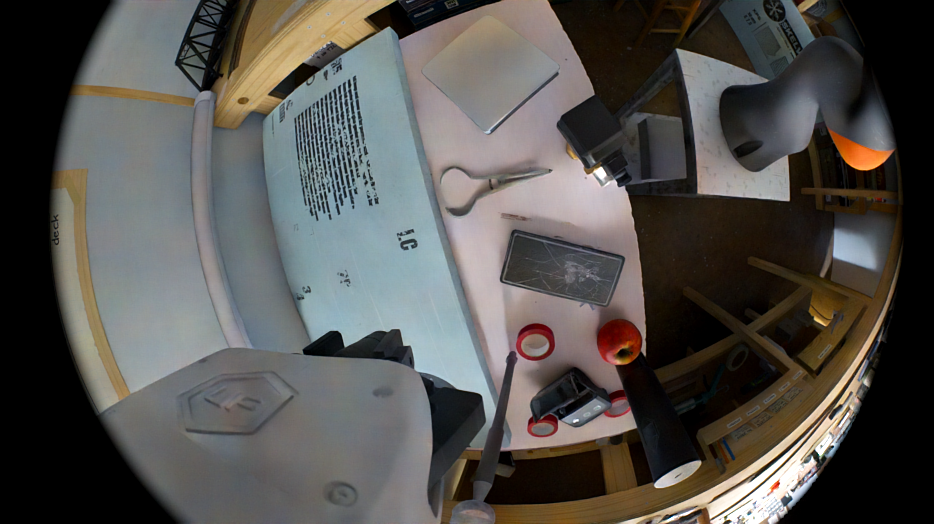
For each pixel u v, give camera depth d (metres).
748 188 0.385
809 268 0.688
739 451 0.154
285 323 0.430
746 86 0.297
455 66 0.317
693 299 0.926
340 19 0.263
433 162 0.358
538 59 0.291
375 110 0.340
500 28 0.297
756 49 0.625
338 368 0.063
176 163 0.230
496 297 0.356
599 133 0.205
